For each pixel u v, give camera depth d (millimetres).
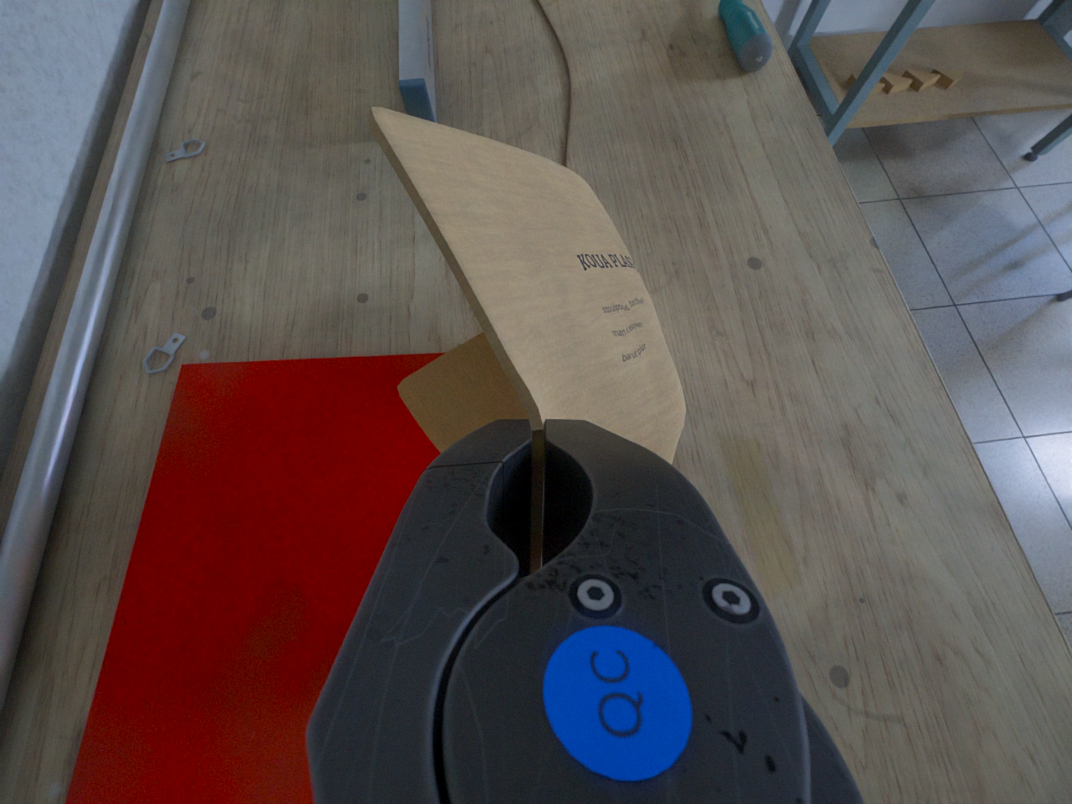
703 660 56
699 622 61
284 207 378
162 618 263
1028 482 1141
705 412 312
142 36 459
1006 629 263
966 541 281
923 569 275
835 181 387
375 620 60
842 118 1271
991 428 1192
